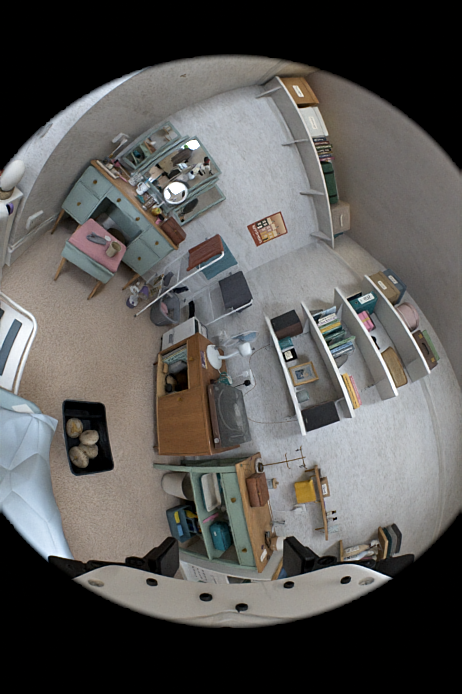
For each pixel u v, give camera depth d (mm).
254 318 1660
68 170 280
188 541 718
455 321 423
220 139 699
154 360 1540
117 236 1225
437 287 537
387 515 351
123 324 1321
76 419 609
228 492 700
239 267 1961
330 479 759
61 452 463
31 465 68
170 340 1566
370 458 686
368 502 513
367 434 778
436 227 307
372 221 944
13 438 62
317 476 743
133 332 1408
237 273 1833
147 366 1426
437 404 515
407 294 933
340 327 1057
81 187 499
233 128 607
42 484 67
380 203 697
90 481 518
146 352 1479
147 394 1296
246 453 1130
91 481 524
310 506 712
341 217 1168
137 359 1345
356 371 1003
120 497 613
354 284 1264
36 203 250
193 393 1072
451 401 425
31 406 118
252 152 830
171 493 882
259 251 1799
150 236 1047
